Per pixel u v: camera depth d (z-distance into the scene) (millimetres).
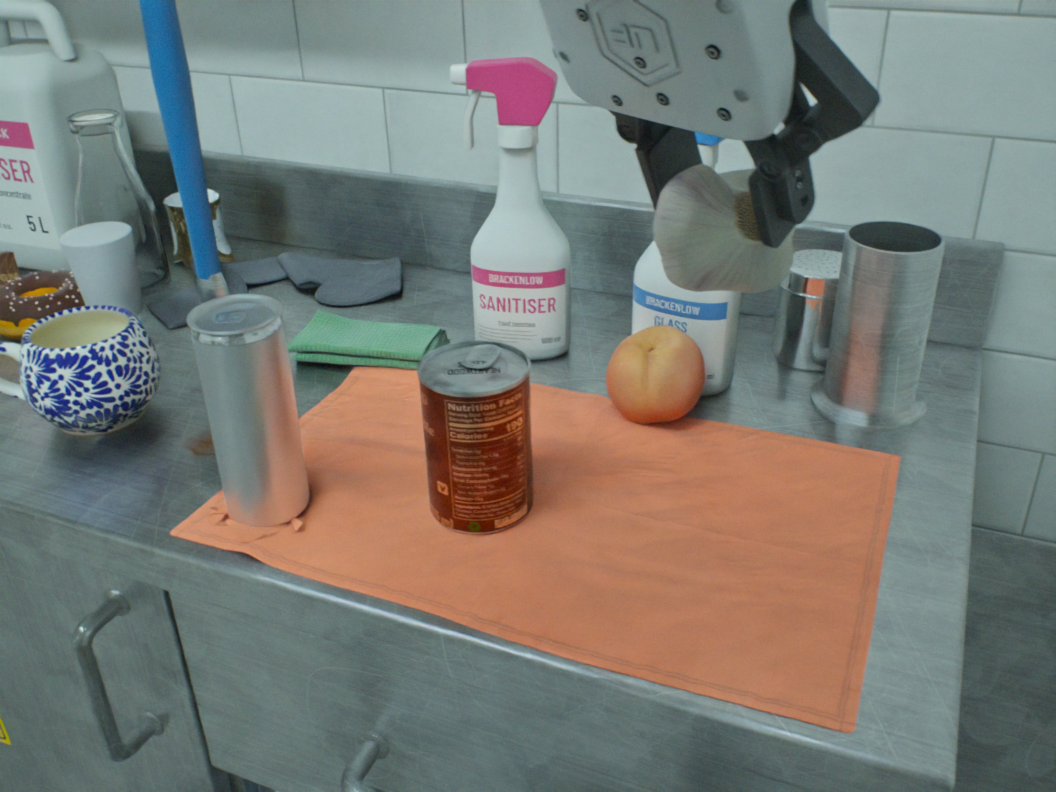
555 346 905
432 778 696
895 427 790
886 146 888
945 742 525
